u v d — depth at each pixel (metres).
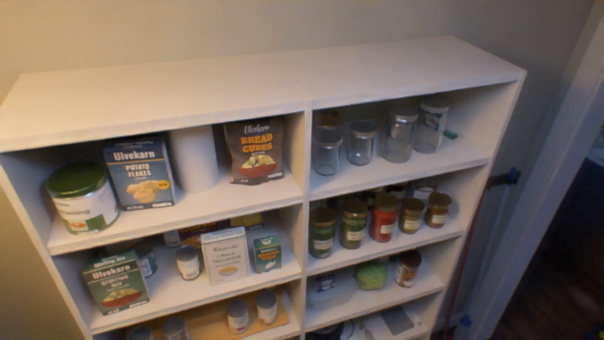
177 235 1.359
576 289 3.074
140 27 1.060
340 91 0.992
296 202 1.124
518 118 1.787
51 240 0.955
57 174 0.942
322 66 1.131
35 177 0.947
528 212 2.005
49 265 0.962
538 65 1.641
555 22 1.540
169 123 0.863
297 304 1.481
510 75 1.127
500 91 1.219
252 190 1.129
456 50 1.272
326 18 1.219
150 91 0.963
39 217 0.927
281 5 1.151
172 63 1.119
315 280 1.623
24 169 0.895
